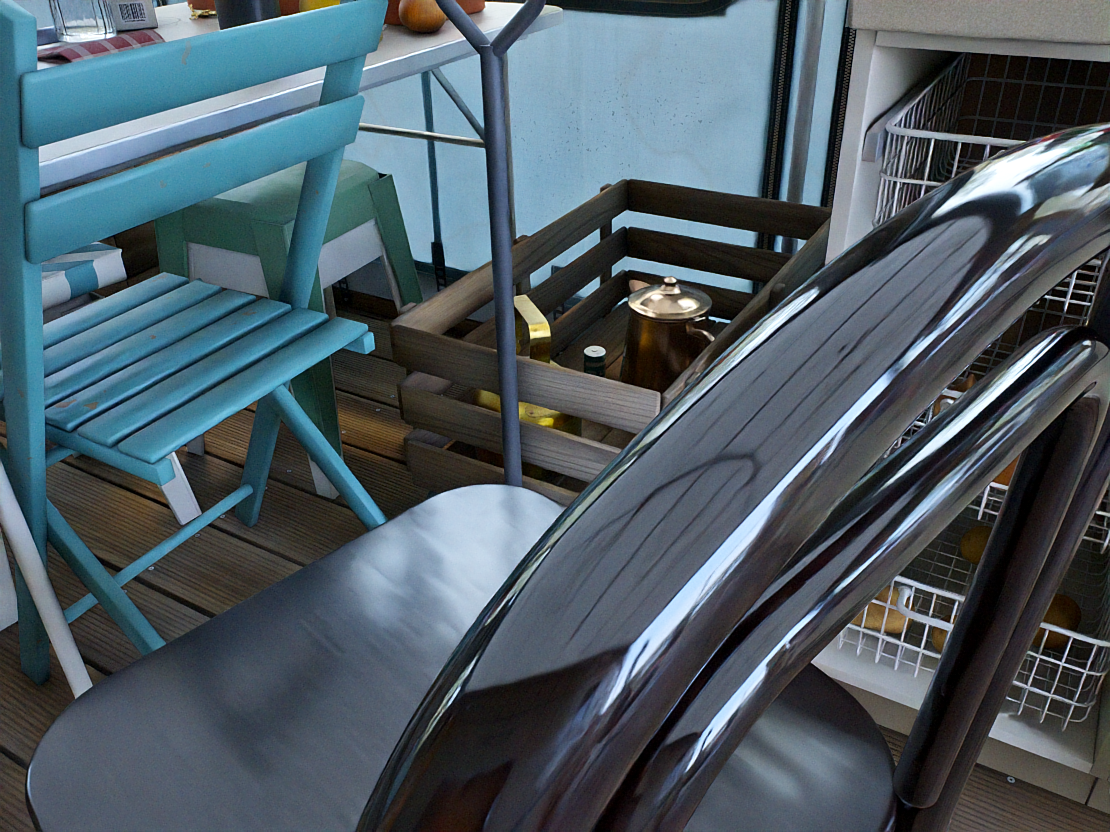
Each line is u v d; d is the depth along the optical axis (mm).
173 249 1515
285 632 678
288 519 1545
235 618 692
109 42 1211
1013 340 1314
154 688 636
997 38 707
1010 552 418
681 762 195
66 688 1244
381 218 1580
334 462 1294
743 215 1523
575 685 141
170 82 755
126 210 804
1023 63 1152
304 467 1673
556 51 1652
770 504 154
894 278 179
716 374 169
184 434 916
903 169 902
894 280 178
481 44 870
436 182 1921
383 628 679
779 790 555
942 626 940
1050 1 650
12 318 811
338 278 1517
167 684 639
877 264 182
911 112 885
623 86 1614
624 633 143
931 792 501
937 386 180
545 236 1409
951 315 179
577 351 1561
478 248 1946
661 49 1546
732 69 1500
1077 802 1057
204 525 1394
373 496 1592
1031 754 1059
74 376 1025
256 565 1447
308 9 1193
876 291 176
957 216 193
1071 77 1133
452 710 145
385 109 1903
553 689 140
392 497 1588
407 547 756
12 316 810
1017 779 1085
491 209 947
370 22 929
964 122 1216
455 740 142
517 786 139
